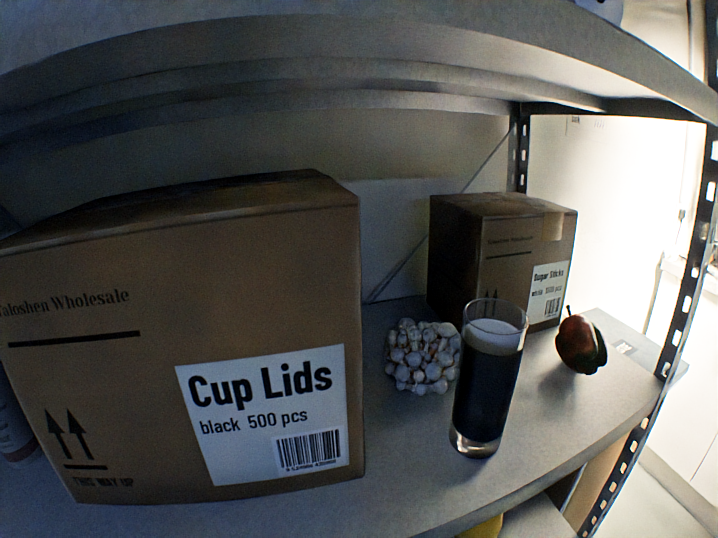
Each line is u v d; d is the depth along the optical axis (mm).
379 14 129
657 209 929
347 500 292
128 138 489
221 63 290
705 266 291
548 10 146
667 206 949
